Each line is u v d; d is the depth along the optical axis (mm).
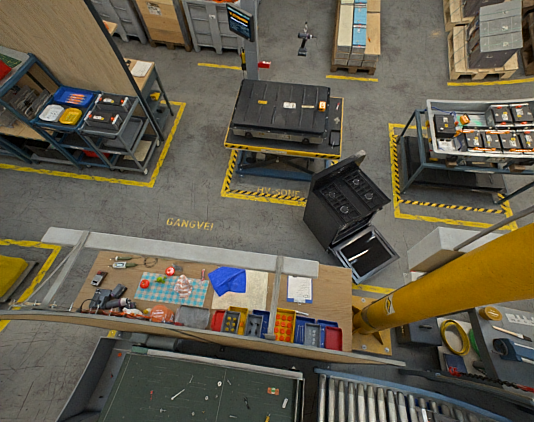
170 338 2407
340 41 4928
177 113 4808
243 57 3747
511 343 2163
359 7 5412
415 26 5906
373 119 4737
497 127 3488
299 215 3880
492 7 5273
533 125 3468
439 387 2955
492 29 5039
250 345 2017
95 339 3160
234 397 2172
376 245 3449
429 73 5258
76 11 3016
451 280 1462
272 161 3923
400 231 3764
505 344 2196
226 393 2184
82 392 2791
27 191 4061
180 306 2423
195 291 2503
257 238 3716
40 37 3356
